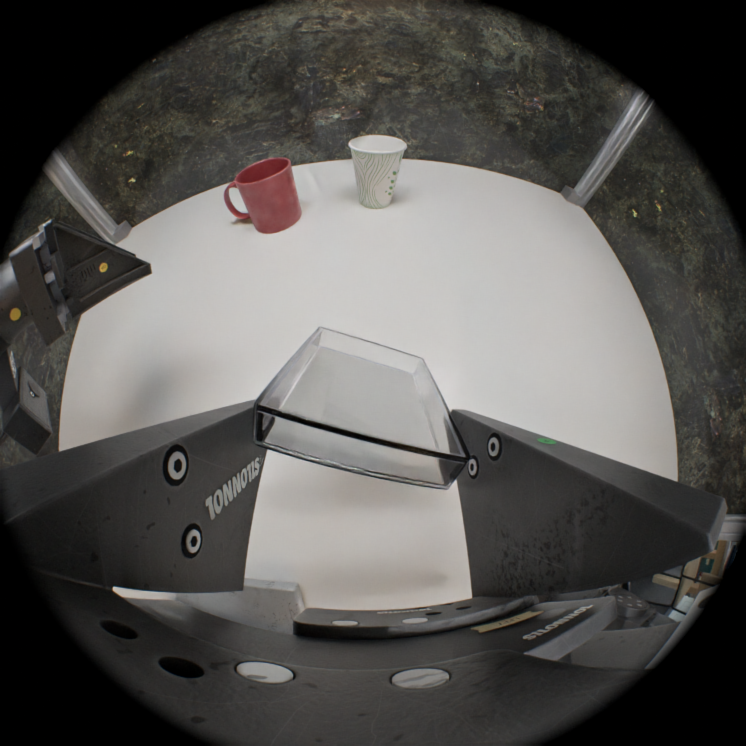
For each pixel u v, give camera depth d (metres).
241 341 0.258
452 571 0.202
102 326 0.260
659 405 0.260
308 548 0.205
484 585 0.052
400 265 0.291
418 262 0.294
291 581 0.193
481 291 0.287
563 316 0.287
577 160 0.285
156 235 0.317
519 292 0.291
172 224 0.323
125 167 0.178
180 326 0.261
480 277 0.293
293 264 0.287
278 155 0.329
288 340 0.259
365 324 0.267
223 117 0.200
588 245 0.350
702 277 0.131
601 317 0.295
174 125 0.163
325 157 0.359
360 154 0.222
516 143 0.300
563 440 0.241
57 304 0.061
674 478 0.221
